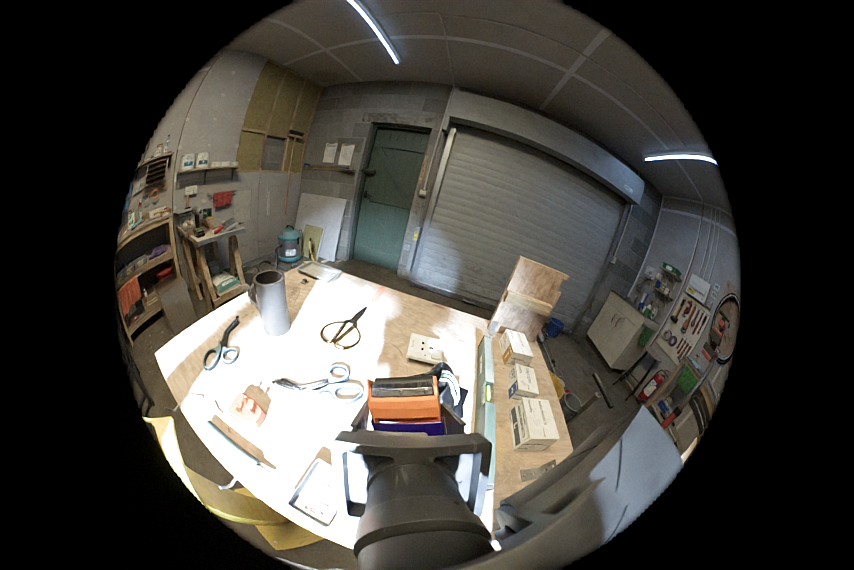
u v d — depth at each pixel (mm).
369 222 2664
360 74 1478
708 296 554
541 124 1382
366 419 154
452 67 1214
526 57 748
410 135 2088
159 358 128
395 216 2565
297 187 2391
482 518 151
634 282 1963
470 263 2372
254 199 1726
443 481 71
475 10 365
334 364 374
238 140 1103
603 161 1337
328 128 2023
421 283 2570
